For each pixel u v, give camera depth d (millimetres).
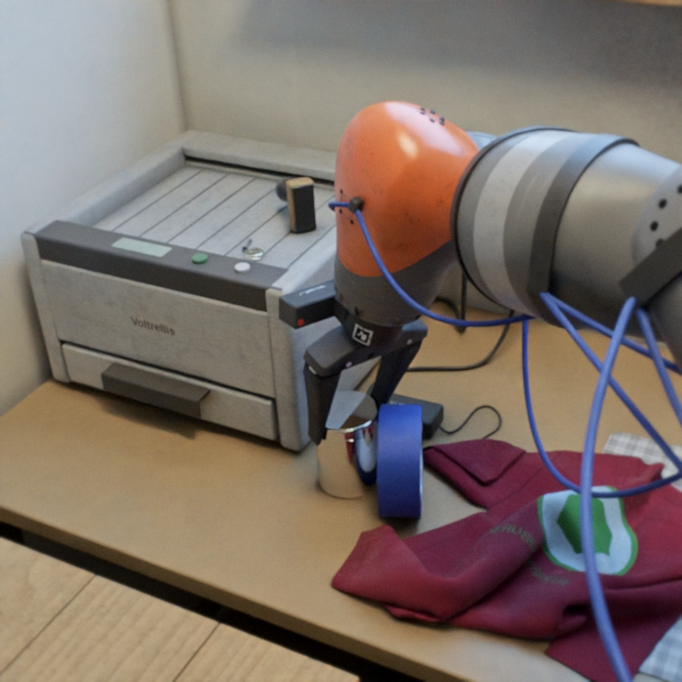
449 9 1257
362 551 1050
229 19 1411
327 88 1393
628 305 538
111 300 1209
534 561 1032
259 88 1445
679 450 1169
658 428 1207
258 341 1129
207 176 1414
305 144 1456
